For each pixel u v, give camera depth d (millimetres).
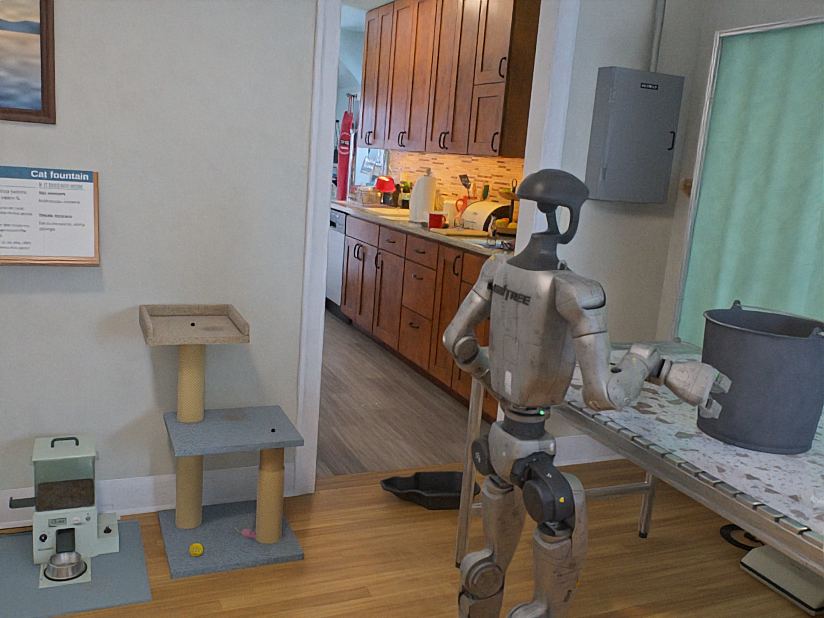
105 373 2559
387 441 3549
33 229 2293
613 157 3069
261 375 2783
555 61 2978
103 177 2425
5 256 2229
